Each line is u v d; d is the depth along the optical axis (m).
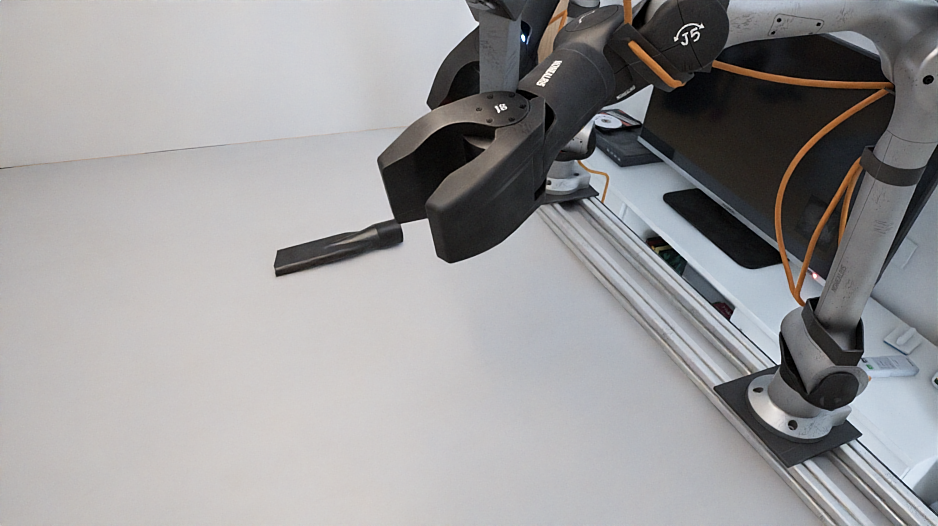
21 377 0.784
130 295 0.920
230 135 1.292
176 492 0.686
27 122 1.123
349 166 1.279
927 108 0.540
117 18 1.087
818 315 0.723
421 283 1.010
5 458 0.695
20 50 1.055
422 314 0.953
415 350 0.892
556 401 0.844
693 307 0.987
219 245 1.034
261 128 1.311
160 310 0.903
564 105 0.504
